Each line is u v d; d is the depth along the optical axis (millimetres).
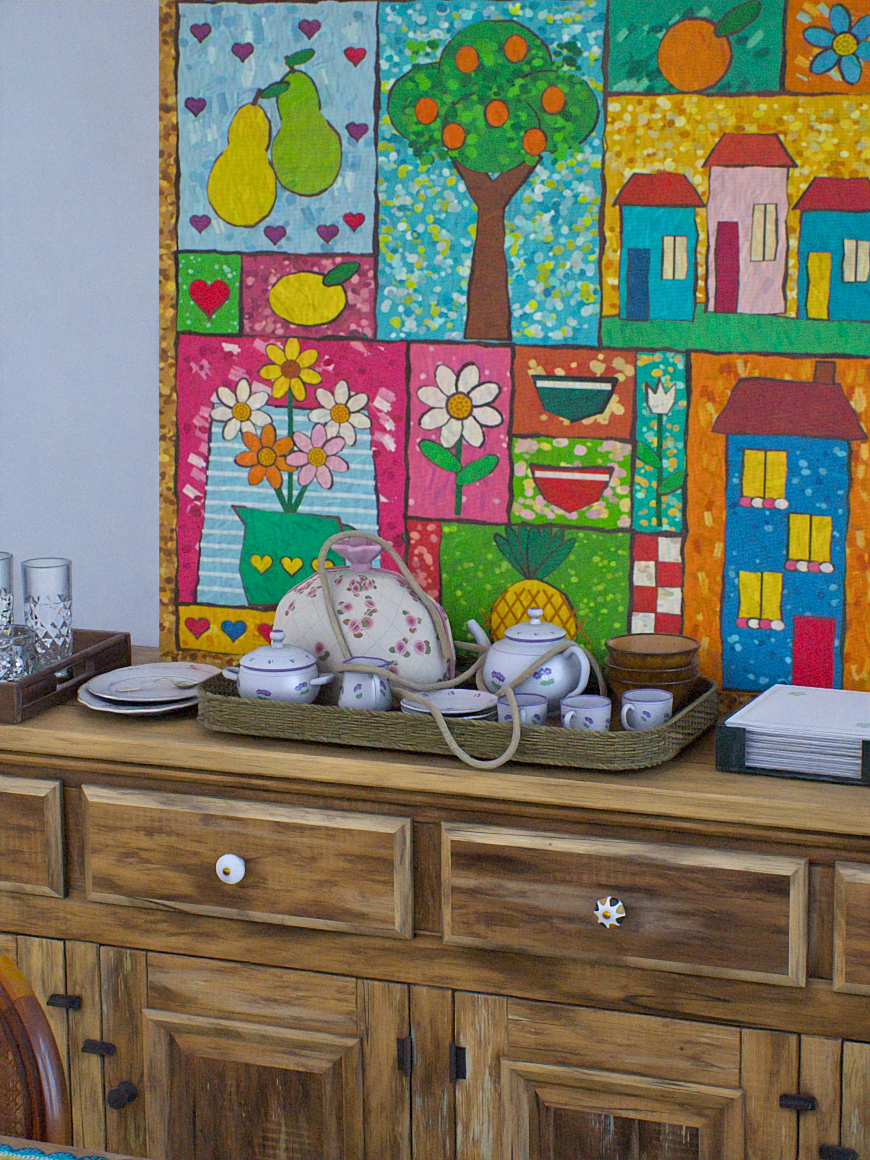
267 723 3241
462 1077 3236
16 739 3344
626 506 3371
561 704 3143
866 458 3252
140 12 3604
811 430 3272
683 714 3152
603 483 3379
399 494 3483
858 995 3033
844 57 3203
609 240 3337
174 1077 3399
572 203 3349
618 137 3317
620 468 3368
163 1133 3411
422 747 3164
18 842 3385
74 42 3649
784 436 3286
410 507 3479
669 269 3314
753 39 3240
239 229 3521
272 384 3530
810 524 3287
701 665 3360
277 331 3519
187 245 3551
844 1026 3046
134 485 3742
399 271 3445
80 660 3505
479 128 3382
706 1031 3109
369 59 3425
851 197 3220
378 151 3436
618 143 3318
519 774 3110
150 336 3689
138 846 3321
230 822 3266
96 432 3749
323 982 3285
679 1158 3153
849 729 3056
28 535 3820
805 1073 3074
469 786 3127
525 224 3375
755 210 3265
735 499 3318
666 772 3111
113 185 3667
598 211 3338
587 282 3354
